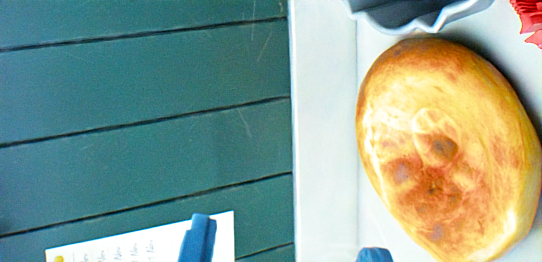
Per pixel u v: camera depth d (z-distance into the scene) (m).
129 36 0.540
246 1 0.581
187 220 0.577
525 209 0.393
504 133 0.400
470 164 0.449
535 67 0.410
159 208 0.564
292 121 0.617
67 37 0.514
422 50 0.475
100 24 0.525
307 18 0.603
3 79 0.495
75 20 0.515
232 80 0.583
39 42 0.504
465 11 0.393
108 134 0.537
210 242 0.208
